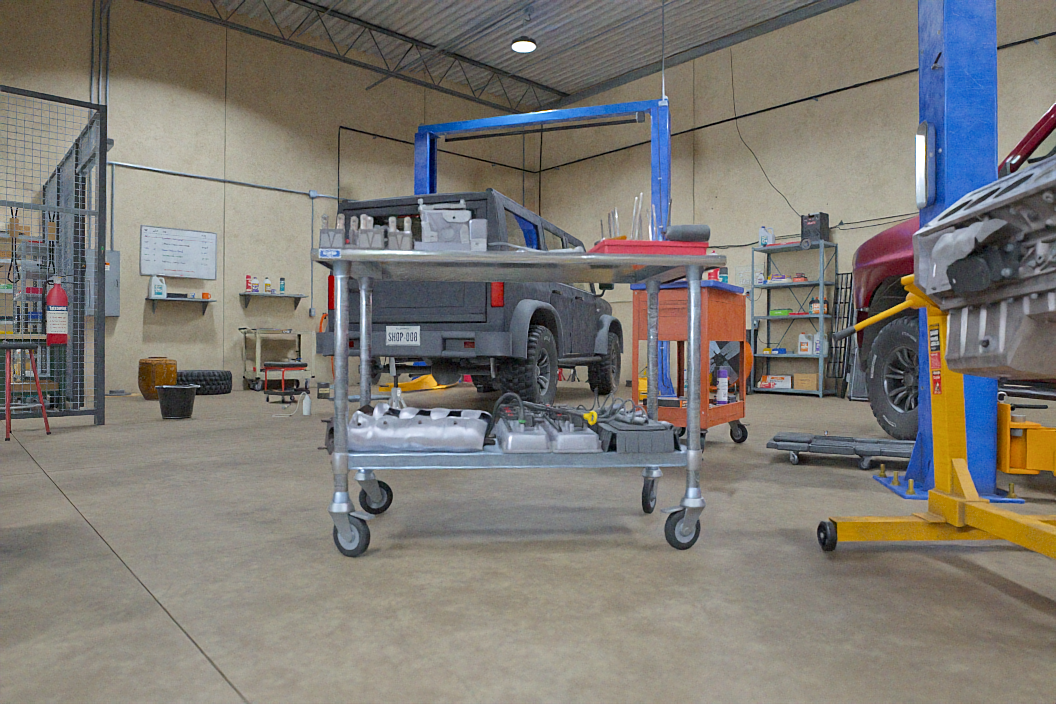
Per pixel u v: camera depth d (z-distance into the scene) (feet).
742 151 31.441
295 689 3.951
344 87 33.440
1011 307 5.423
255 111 30.503
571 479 10.309
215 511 8.169
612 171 37.384
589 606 5.268
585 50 33.744
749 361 28.406
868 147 27.199
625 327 36.679
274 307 31.167
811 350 28.265
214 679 4.053
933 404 6.910
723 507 8.537
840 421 18.445
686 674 4.166
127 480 9.955
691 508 6.740
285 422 17.590
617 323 29.362
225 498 8.865
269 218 30.981
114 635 4.642
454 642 4.611
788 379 28.863
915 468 9.961
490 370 19.424
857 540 6.635
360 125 34.047
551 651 4.483
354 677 4.106
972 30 9.021
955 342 6.092
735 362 29.966
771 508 8.485
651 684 4.042
